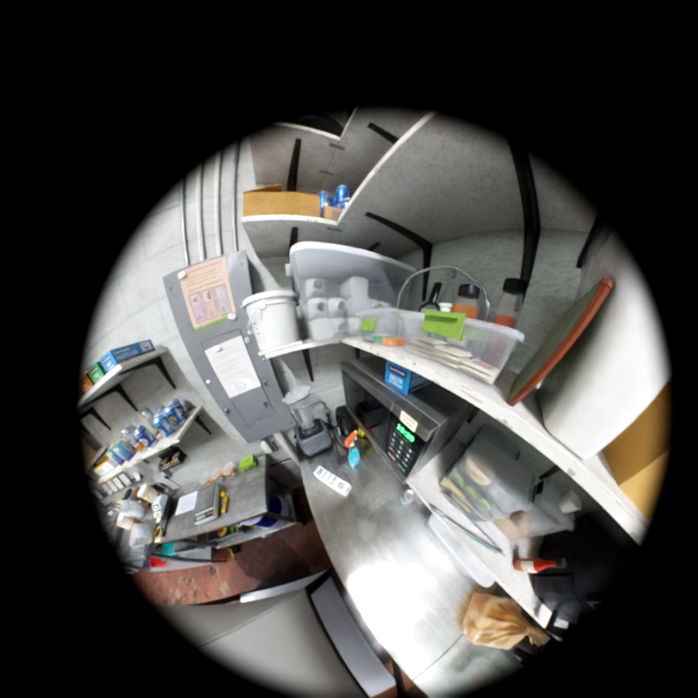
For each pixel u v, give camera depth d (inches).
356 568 13.74
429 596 9.00
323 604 14.03
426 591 9.81
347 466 31.39
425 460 15.21
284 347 15.40
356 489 26.66
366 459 33.28
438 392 13.91
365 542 17.71
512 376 9.08
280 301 11.74
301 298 19.77
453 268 8.82
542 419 3.88
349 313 18.58
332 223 7.94
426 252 12.74
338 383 36.97
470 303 12.84
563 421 2.41
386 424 14.80
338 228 9.02
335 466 31.17
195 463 18.04
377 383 15.16
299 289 18.43
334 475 26.52
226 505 16.85
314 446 30.70
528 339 8.61
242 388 18.71
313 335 16.60
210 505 13.90
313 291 13.78
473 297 9.16
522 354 9.86
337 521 20.67
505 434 14.45
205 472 20.99
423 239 10.82
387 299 25.90
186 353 10.24
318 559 29.51
